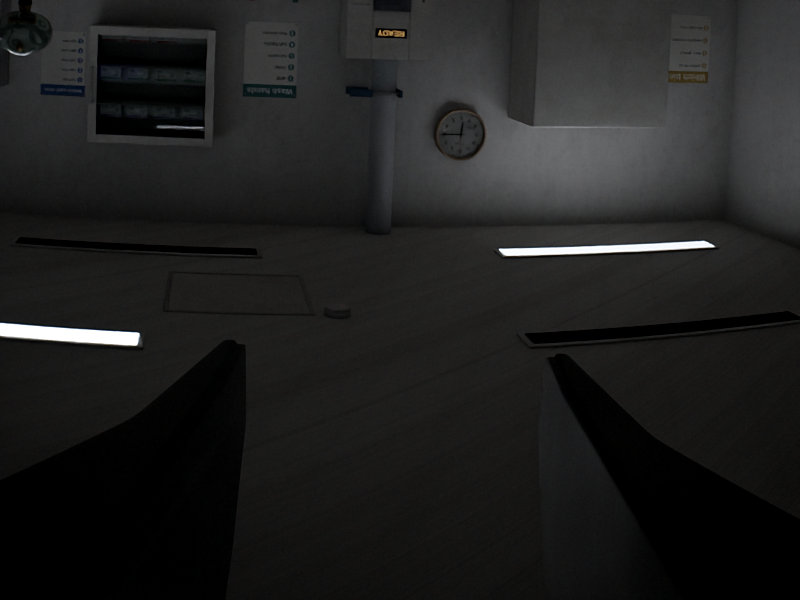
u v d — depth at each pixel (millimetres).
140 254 4624
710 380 3172
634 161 5951
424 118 5688
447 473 2462
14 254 4355
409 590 1843
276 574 1875
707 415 2851
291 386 3064
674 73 5985
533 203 5829
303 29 5543
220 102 5462
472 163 5750
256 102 5501
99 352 3197
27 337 3212
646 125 5434
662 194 5995
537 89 5303
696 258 5017
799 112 5296
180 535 82
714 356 3429
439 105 5704
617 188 5933
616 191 5932
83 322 3501
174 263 4516
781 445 2570
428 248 5158
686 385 3134
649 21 5422
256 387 3029
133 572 68
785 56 5479
